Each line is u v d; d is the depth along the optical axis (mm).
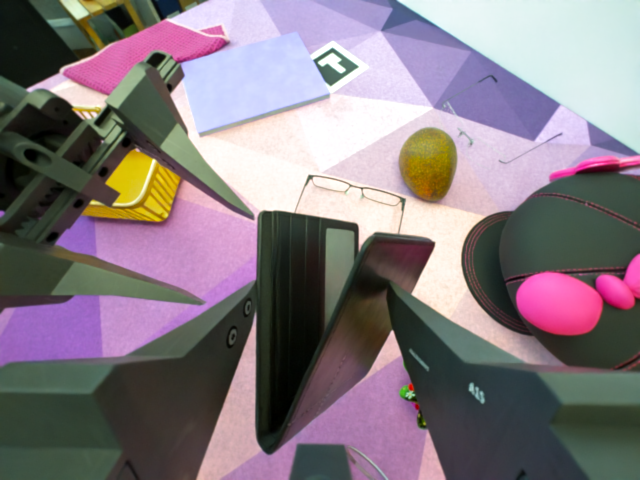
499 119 421
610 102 384
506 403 55
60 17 1569
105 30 1435
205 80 448
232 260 347
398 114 428
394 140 410
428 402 87
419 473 266
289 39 481
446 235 354
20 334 319
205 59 466
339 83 454
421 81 453
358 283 96
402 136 413
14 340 317
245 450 275
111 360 57
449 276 335
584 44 368
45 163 112
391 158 399
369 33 498
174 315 324
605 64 364
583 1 345
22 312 328
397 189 380
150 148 146
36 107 108
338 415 284
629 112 375
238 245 354
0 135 103
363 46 486
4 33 1220
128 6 1191
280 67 456
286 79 446
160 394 63
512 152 399
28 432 50
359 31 500
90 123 134
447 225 359
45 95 109
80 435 50
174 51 480
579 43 371
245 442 277
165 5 1304
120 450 52
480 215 363
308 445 52
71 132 132
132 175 392
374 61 471
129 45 484
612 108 386
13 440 52
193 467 79
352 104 437
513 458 53
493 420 59
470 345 75
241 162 401
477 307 321
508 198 372
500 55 453
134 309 327
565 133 409
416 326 93
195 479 80
